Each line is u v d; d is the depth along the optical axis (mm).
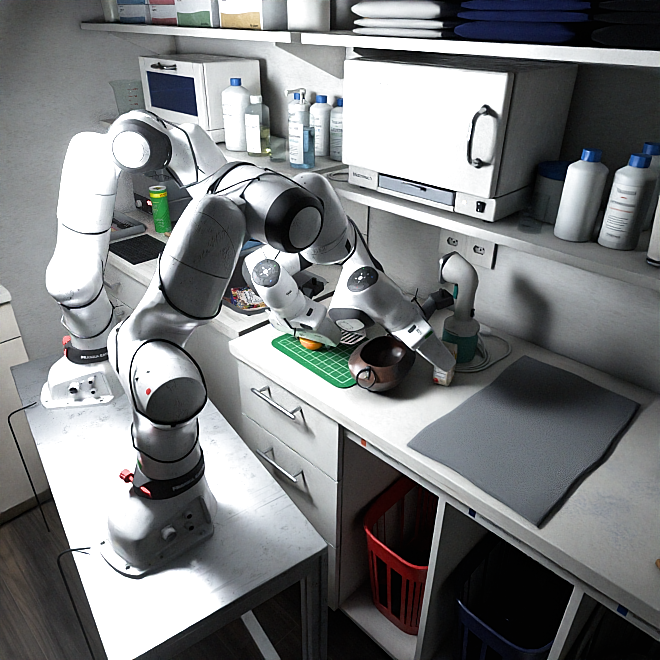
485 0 991
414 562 1741
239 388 1702
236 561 966
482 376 1370
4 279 2189
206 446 1221
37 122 2073
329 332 1341
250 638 1577
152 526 942
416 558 1761
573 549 928
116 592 911
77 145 1100
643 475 1081
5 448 1892
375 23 1167
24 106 2023
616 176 1007
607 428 1195
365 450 1435
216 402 1857
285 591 1830
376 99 1206
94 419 1296
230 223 811
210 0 1535
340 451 1353
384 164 1254
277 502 1084
